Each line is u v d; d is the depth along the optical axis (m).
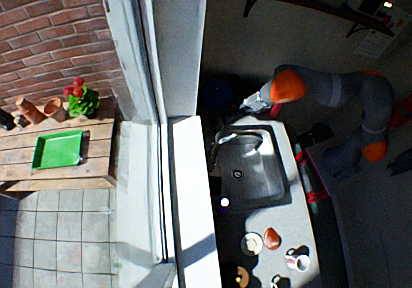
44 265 1.380
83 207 1.684
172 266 0.483
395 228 1.097
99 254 1.519
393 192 1.146
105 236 1.598
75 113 1.026
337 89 0.587
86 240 1.556
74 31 0.775
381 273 1.159
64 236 1.536
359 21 0.656
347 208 1.684
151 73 0.511
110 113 1.209
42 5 0.594
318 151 1.209
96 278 1.418
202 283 0.556
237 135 0.706
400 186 1.082
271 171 1.137
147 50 0.436
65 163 1.029
